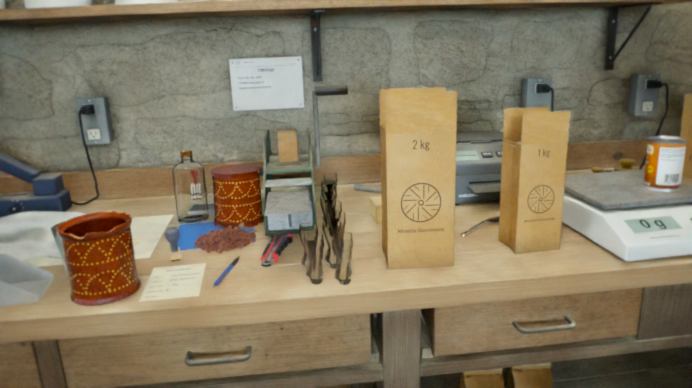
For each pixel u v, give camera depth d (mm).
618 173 1299
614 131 1741
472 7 1476
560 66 1657
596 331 1064
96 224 996
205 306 913
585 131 1723
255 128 1593
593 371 1743
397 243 1015
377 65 1584
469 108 1658
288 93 1568
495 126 1690
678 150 1113
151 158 1588
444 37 1585
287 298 929
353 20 1552
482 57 1614
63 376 954
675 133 1760
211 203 1461
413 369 1030
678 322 1084
